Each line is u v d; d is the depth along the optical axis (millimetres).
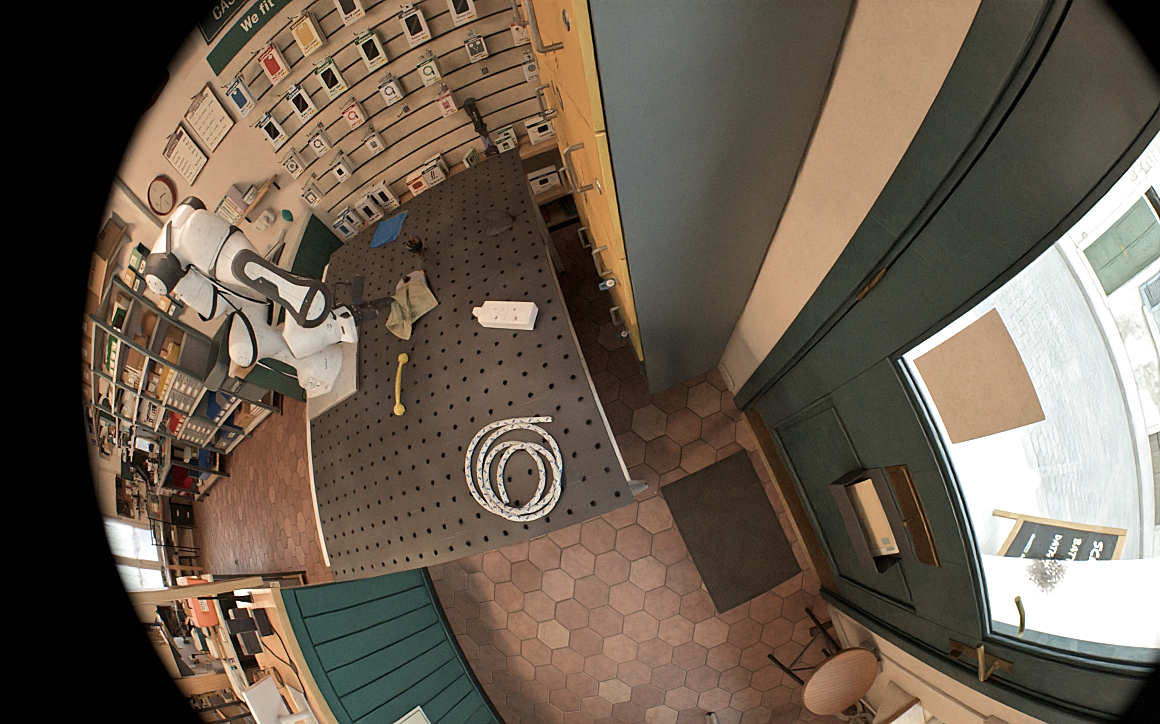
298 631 325
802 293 684
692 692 1004
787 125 388
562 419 638
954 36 118
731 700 977
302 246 866
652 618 1152
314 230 949
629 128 326
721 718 935
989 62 101
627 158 369
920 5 120
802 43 250
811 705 636
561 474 601
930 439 448
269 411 1357
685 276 699
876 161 341
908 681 530
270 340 409
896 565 609
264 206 667
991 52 91
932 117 211
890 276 425
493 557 1235
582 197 777
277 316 692
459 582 1178
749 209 560
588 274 1729
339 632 483
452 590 1161
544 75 539
